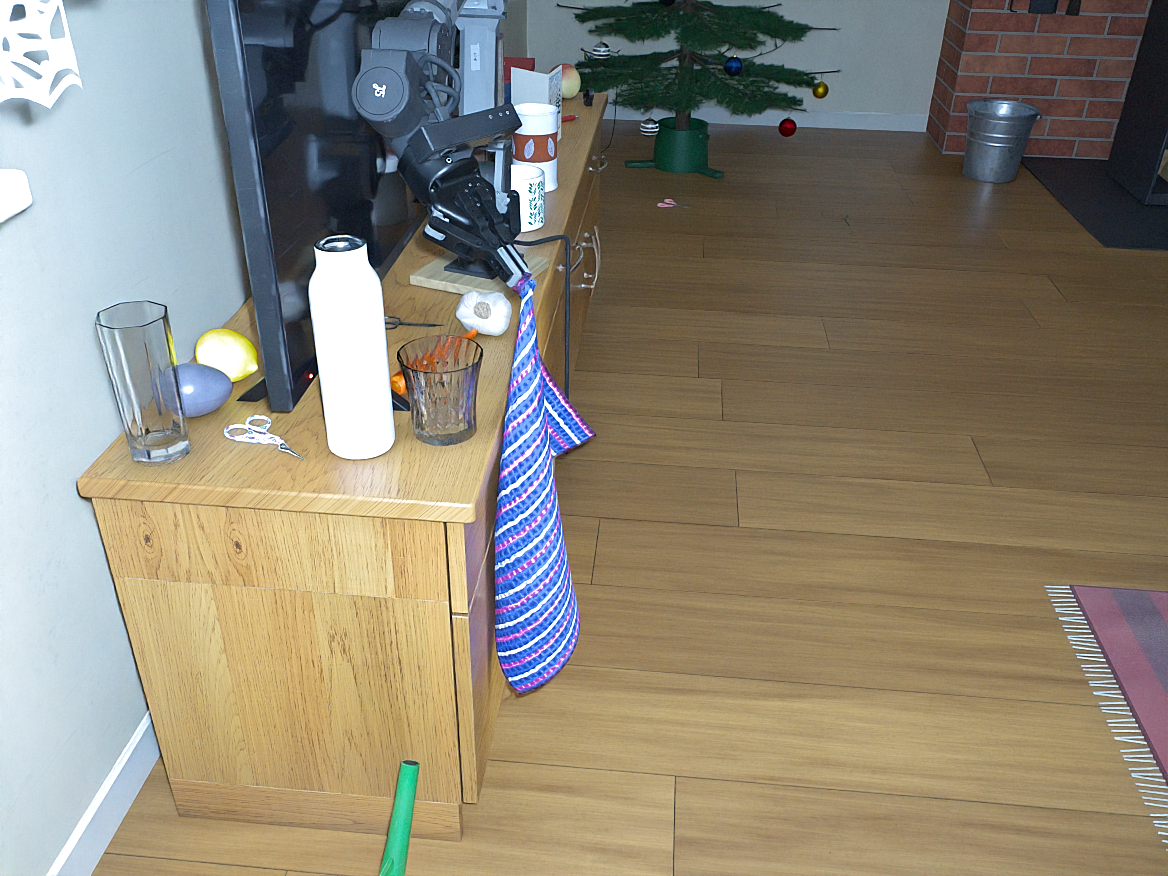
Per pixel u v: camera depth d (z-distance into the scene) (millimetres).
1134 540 1837
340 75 1102
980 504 1927
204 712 1191
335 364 995
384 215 1305
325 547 1049
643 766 1375
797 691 1500
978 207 3466
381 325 1001
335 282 958
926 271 2950
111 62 1168
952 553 1795
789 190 3593
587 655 1557
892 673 1535
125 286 1228
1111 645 1588
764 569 1747
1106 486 1988
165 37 1287
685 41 3249
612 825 1293
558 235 1624
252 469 1034
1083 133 3951
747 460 2048
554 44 4300
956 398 2288
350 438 1037
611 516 1873
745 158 3934
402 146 1065
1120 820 1313
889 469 2028
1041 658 1569
